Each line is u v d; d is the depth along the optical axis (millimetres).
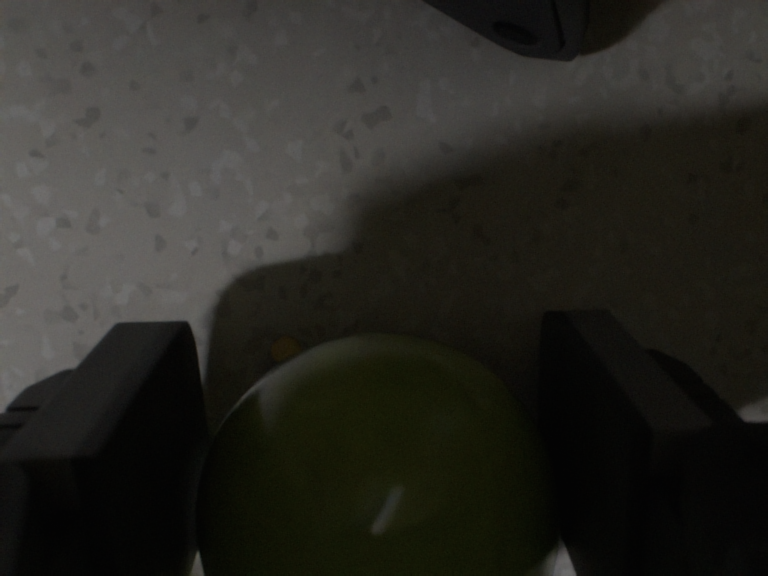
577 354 83
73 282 99
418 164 106
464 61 105
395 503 75
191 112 99
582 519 84
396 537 75
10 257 98
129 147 99
